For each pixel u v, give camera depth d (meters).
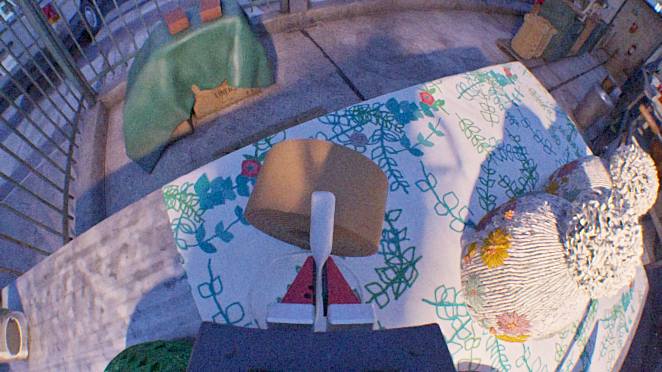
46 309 0.184
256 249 0.272
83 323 0.196
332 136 0.340
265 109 1.355
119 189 1.099
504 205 0.248
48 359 0.145
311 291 0.125
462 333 0.233
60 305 0.196
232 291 0.249
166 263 0.255
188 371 0.068
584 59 2.555
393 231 0.288
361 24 1.814
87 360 0.171
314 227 0.135
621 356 0.172
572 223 0.136
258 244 0.274
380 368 0.080
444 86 0.398
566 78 1.962
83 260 0.237
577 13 1.256
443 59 1.680
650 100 0.663
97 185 1.038
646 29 2.010
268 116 1.333
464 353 0.223
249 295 0.245
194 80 1.077
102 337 0.195
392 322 0.244
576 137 0.395
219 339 0.086
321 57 1.576
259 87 1.218
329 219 0.135
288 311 0.107
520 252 0.176
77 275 0.225
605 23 2.144
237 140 1.259
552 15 1.510
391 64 1.586
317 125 0.344
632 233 0.087
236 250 0.269
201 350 0.079
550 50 1.788
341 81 1.477
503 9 2.434
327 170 0.181
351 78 1.494
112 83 1.309
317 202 0.132
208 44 0.937
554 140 0.379
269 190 0.182
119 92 1.336
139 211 0.280
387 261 0.273
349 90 1.445
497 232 0.211
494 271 0.197
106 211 1.037
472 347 0.227
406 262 0.273
